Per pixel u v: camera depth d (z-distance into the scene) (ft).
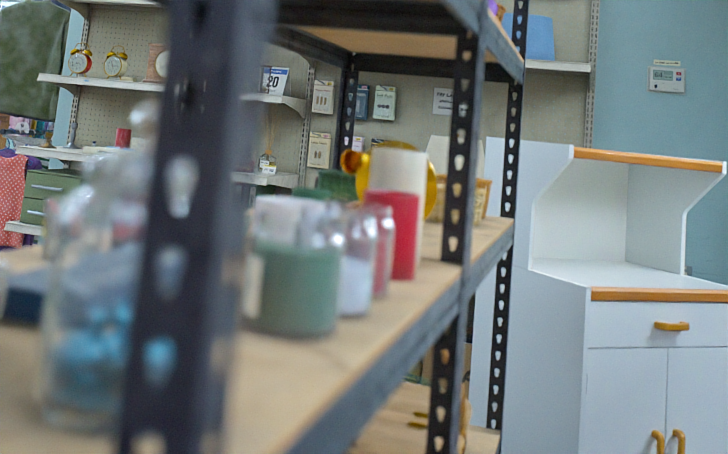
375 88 12.514
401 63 7.284
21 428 1.493
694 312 7.644
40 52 15.080
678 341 7.537
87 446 1.444
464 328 4.038
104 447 1.447
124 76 13.824
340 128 7.368
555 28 11.868
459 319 3.840
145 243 1.270
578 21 11.789
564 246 8.910
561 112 11.661
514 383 7.754
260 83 1.365
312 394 1.841
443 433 3.895
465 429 4.680
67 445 1.440
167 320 1.239
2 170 14.673
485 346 8.187
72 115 13.955
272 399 1.782
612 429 7.157
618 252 9.198
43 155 12.424
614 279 7.770
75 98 13.990
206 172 1.259
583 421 7.014
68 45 14.441
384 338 2.405
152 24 13.823
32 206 12.483
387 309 2.803
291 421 1.662
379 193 3.412
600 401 7.131
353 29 4.333
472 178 4.029
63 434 1.485
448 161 4.086
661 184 8.939
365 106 12.381
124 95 13.767
